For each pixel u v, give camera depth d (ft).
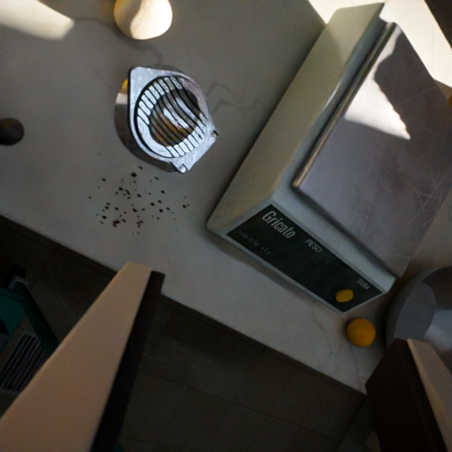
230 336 6.250
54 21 1.414
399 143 1.893
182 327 5.775
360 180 1.823
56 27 1.421
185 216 1.841
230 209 1.775
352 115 1.709
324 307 2.443
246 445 6.986
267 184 1.695
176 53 1.650
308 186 1.680
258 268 2.121
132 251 1.754
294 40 1.909
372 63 1.703
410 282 2.578
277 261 1.938
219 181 1.886
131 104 1.521
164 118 1.613
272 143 1.787
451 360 3.022
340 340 2.589
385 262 2.049
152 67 1.604
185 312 5.742
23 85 1.413
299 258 1.939
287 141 1.731
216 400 6.411
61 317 4.883
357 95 1.697
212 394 6.341
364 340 2.481
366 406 8.361
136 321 0.177
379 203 1.921
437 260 2.921
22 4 1.358
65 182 1.554
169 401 5.963
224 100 1.803
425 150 1.998
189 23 1.648
